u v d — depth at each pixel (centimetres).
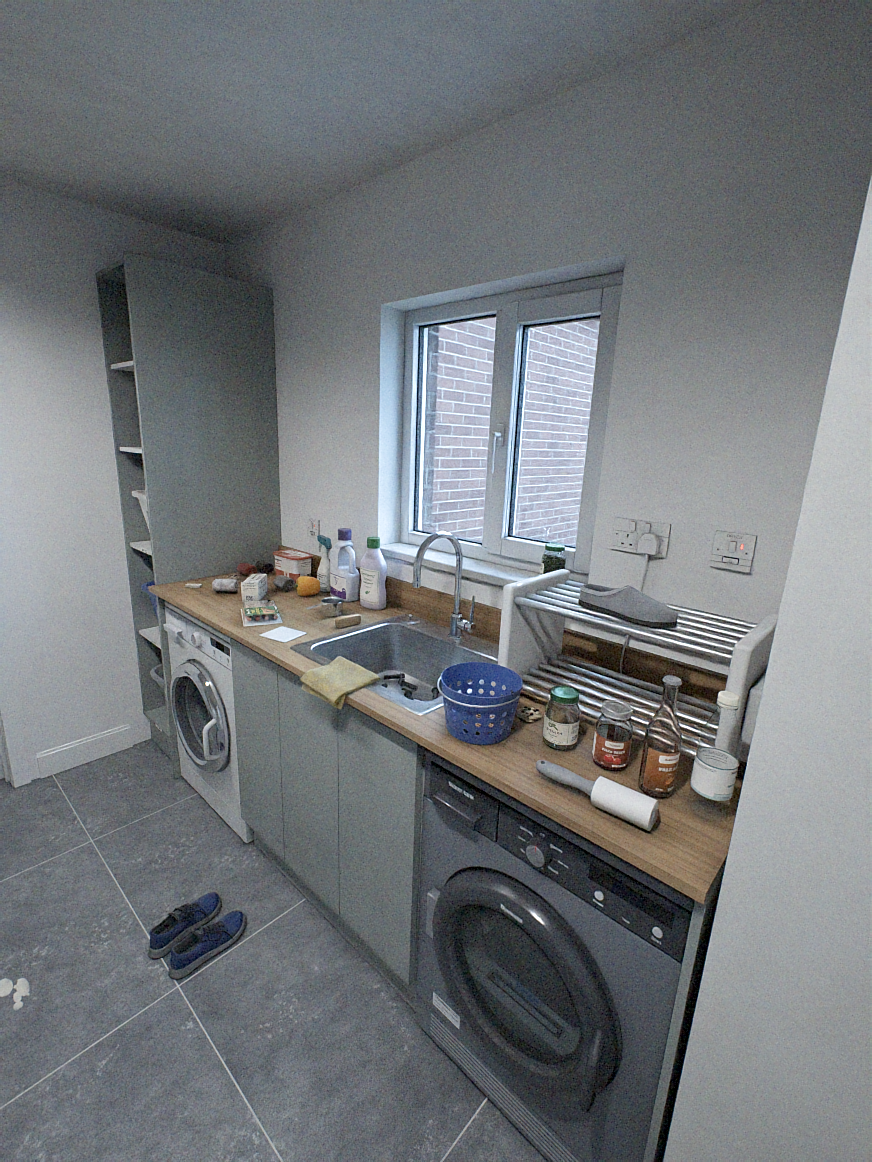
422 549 153.1
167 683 231.3
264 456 243.3
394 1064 135.7
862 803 64.0
